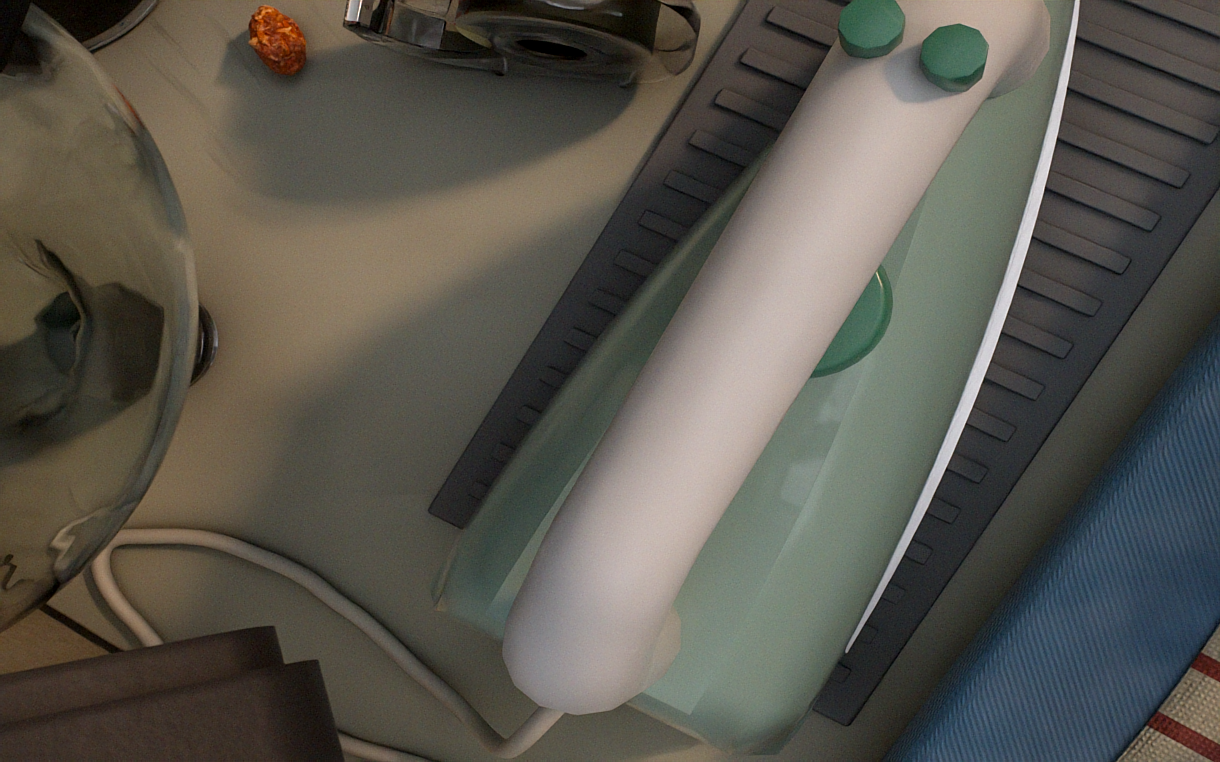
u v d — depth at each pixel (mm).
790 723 322
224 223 415
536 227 393
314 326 408
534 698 266
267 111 412
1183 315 354
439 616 399
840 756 373
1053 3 311
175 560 418
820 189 228
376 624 398
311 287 408
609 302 382
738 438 233
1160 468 311
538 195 393
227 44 415
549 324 388
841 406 292
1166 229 351
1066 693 315
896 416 297
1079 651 314
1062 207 357
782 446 295
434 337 400
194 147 417
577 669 248
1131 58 352
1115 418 357
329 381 407
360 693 404
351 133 406
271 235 412
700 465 231
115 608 416
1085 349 356
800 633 302
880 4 222
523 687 265
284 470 410
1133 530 312
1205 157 349
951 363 310
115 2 404
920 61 222
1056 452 361
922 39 227
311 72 409
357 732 404
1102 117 355
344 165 406
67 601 426
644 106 386
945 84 224
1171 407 312
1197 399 310
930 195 289
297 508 409
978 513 361
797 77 371
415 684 400
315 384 408
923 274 292
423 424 400
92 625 424
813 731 374
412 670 393
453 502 394
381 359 403
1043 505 361
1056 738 315
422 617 400
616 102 388
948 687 326
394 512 402
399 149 403
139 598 420
